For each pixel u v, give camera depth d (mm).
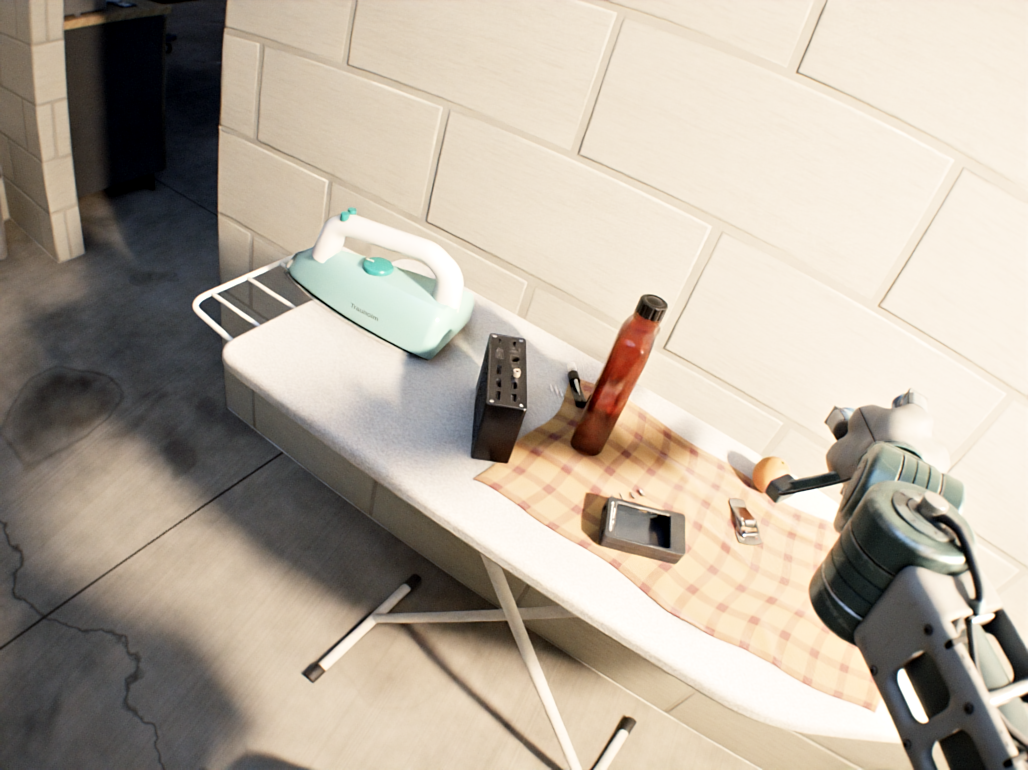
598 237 917
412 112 981
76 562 1355
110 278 2177
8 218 2328
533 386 855
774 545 727
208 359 1981
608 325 984
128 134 2425
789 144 701
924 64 563
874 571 292
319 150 1133
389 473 696
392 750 1226
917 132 607
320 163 1148
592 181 877
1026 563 746
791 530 749
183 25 5244
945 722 230
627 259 909
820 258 750
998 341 656
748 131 722
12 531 1357
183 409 1802
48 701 1091
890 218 674
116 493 1532
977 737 211
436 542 1557
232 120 1226
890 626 277
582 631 1415
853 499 363
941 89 566
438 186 1027
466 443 752
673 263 872
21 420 1612
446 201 1034
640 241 883
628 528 700
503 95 881
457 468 720
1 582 1251
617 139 823
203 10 5875
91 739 1064
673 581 660
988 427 711
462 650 1445
